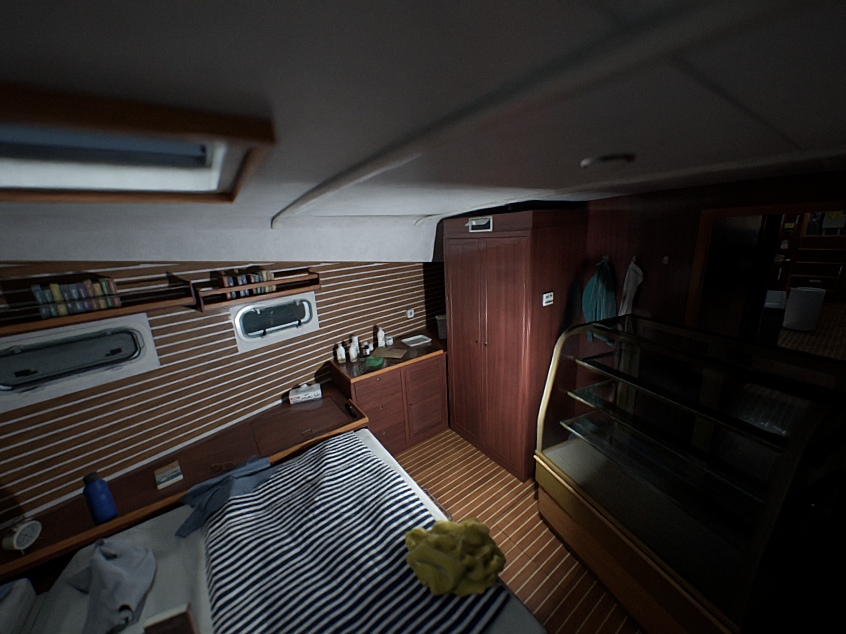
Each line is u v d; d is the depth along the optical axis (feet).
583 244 7.280
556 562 5.722
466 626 3.121
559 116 1.592
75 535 4.337
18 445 4.682
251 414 7.304
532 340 6.737
